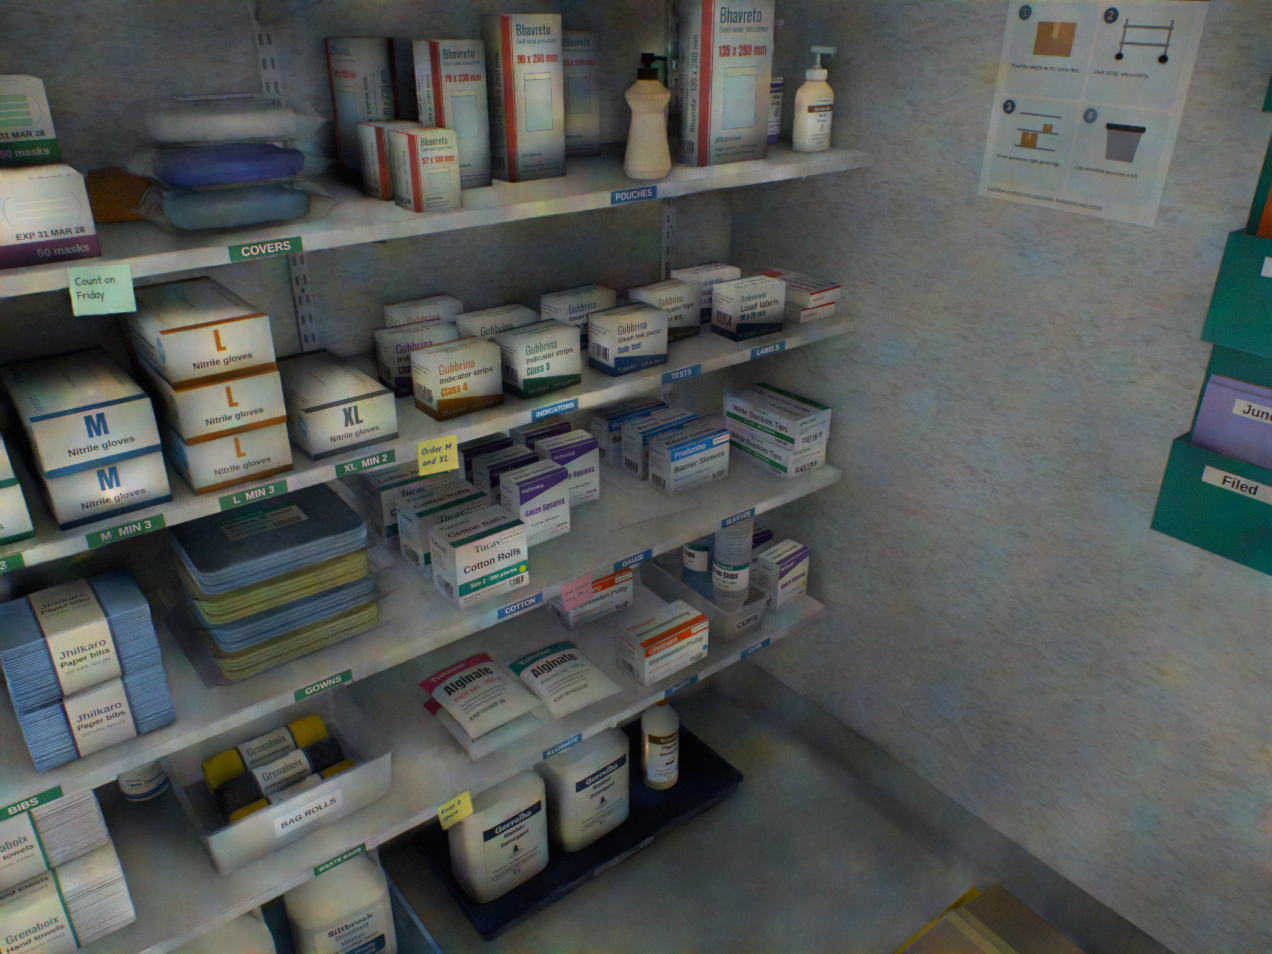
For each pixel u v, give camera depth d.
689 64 1.558
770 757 2.380
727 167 1.594
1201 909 1.678
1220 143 1.337
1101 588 1.662
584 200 1.392
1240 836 1.586
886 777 2.212
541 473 1.715
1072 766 1.808
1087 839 1.826
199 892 1.477
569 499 1.858
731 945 1.913
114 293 1.061
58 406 1.118
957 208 1.682
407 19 1.551
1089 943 1.885
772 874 2.066
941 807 2.101
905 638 2.053
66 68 1.301
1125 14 1.386
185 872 1.510
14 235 1.014
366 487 1.729
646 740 2.227
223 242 1.127
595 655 2.000
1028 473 1.713
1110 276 1.505
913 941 1.920
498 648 2.021
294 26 1.453
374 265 1.661
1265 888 1.577
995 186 1.613
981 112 1.599
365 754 1.723
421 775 1.696
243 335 1.190
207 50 1.395
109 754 1.267
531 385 1.498
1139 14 1.372
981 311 1.699
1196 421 1.446
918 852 2.119
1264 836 1.555
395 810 1.624
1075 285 1.553
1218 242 1.373
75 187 1.031
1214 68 1.318
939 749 2.063
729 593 2.015
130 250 1.093
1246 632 1.489
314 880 1.740
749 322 1.744
